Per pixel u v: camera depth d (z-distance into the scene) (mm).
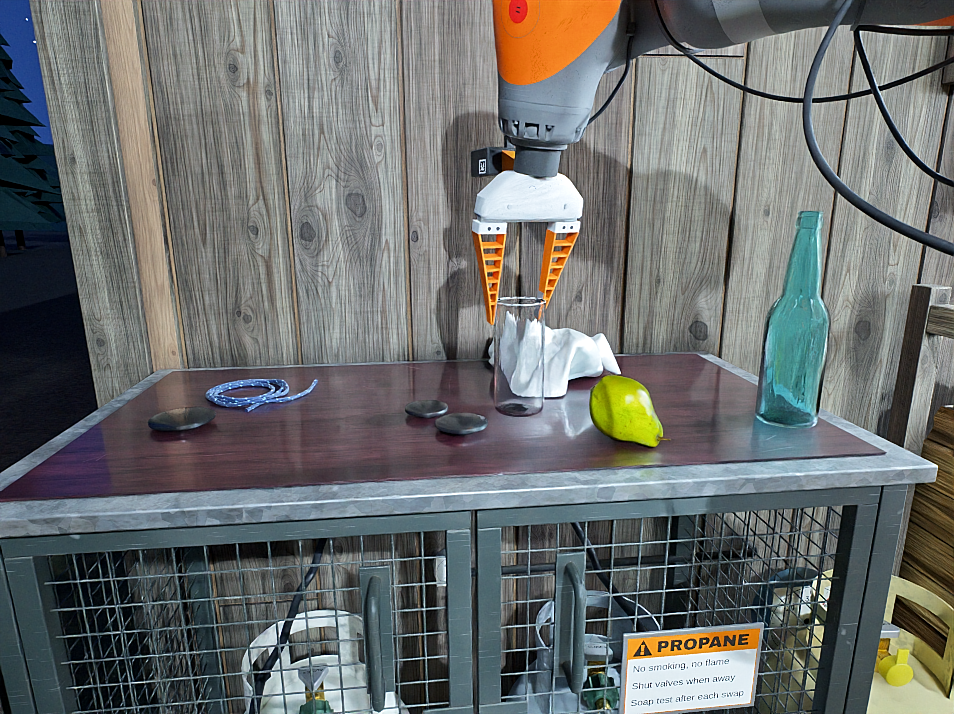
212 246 995
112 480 602
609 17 597
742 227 1082
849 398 1192
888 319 1159
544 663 947
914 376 1107
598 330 1101
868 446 673
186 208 976
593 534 1203
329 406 820
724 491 611
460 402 833
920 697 932
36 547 565
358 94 961
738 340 1134
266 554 1138
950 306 1048
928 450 1140
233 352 1040
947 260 1144
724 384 908
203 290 1010
